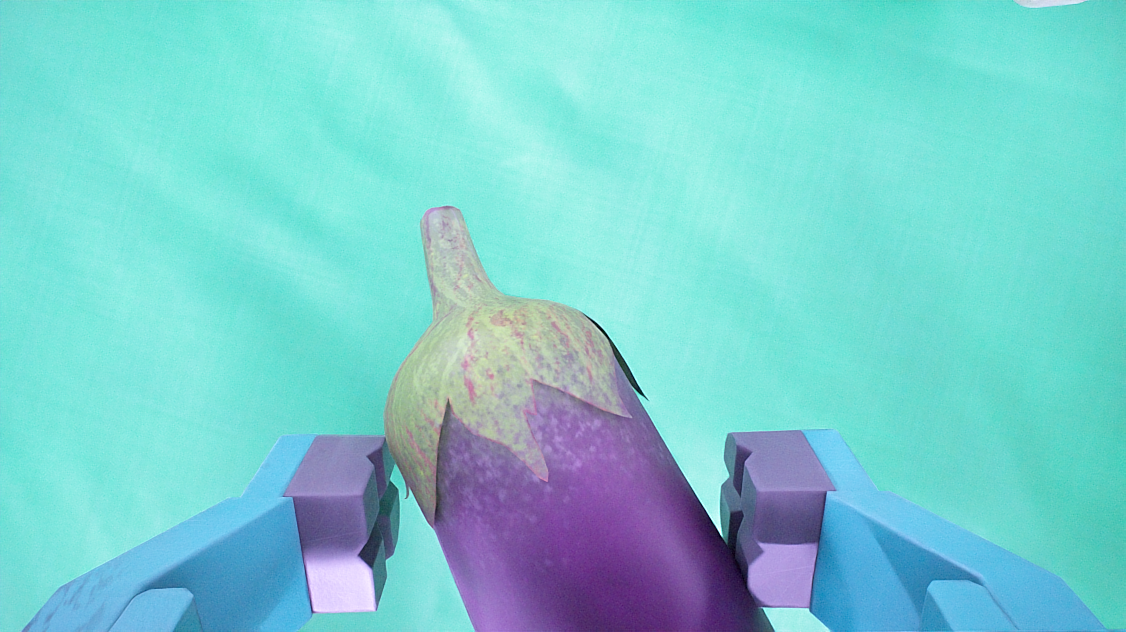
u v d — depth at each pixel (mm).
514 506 88
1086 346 216
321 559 95
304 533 93
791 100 224
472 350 90
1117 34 217
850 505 88
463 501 90
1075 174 217
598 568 86
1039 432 216
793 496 91
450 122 233
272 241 236
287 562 92
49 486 241
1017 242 218
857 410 221
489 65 232
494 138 231
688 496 97
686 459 224
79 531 239
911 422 219
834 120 223
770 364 223
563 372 90
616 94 229
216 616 84
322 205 235
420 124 233
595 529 87
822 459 97
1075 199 217
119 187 241
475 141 232
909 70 222
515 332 91
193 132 239
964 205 220
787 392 222
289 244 236
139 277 240
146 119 241
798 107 224
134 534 238
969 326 219
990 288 218
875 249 221
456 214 103
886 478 220
